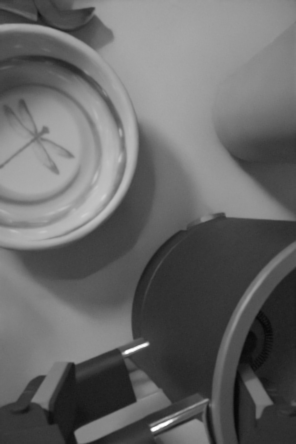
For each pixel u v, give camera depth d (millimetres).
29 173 208
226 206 250
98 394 199
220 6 241
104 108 212
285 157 205
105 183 213
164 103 235
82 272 227
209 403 147
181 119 239
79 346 229
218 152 246
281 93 169
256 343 205
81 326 229
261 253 157
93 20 221
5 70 200
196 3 237
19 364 221
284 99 167
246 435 99
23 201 207
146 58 231
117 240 232
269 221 195
